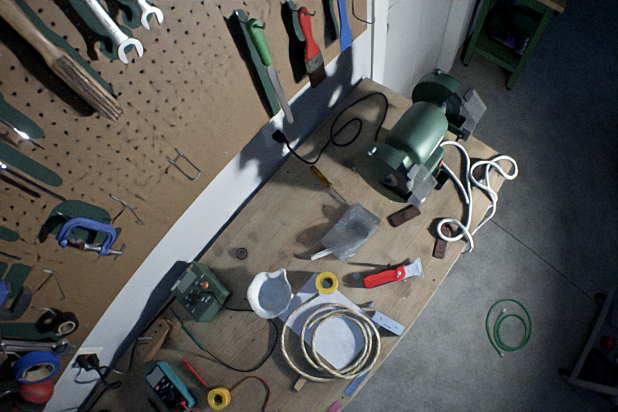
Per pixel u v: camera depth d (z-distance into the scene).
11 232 0.332
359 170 0.763
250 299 0.764
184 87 0.479
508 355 1.373
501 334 1.422
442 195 0.835
